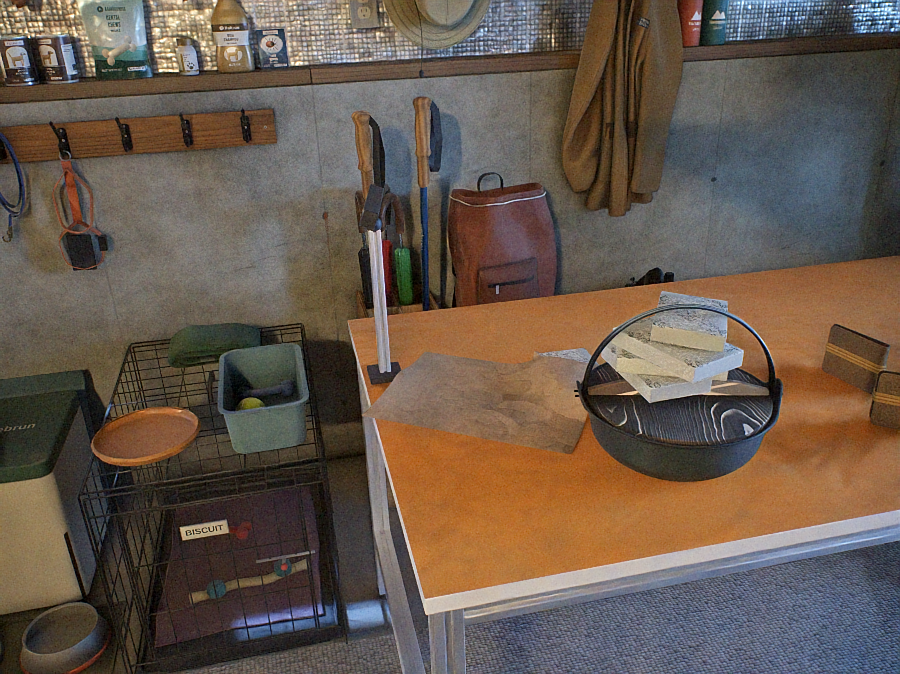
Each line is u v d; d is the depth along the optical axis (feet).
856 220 8.676
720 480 3.647
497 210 6.750
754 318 5.326
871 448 3.846
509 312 5.567
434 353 4.982
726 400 3.664
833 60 7.832
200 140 6.713
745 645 5.866
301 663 5.833
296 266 7.426
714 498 3.524
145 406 7.649
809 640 5.888
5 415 6.618
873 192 8.577
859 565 6.606
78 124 6.447
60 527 6.200
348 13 6.973
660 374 3.568
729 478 3.659
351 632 6.144
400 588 5.549
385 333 4.585
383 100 6.991
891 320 5.220
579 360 4.634
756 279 5.995
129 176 6.762
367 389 4.583
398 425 4.199
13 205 6.522
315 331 7.738
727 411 3.572
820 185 8.387
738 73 7.657
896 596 6.268
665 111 7.390
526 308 5.624
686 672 5.658
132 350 7.392
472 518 3.452
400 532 7.241
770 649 5.823
